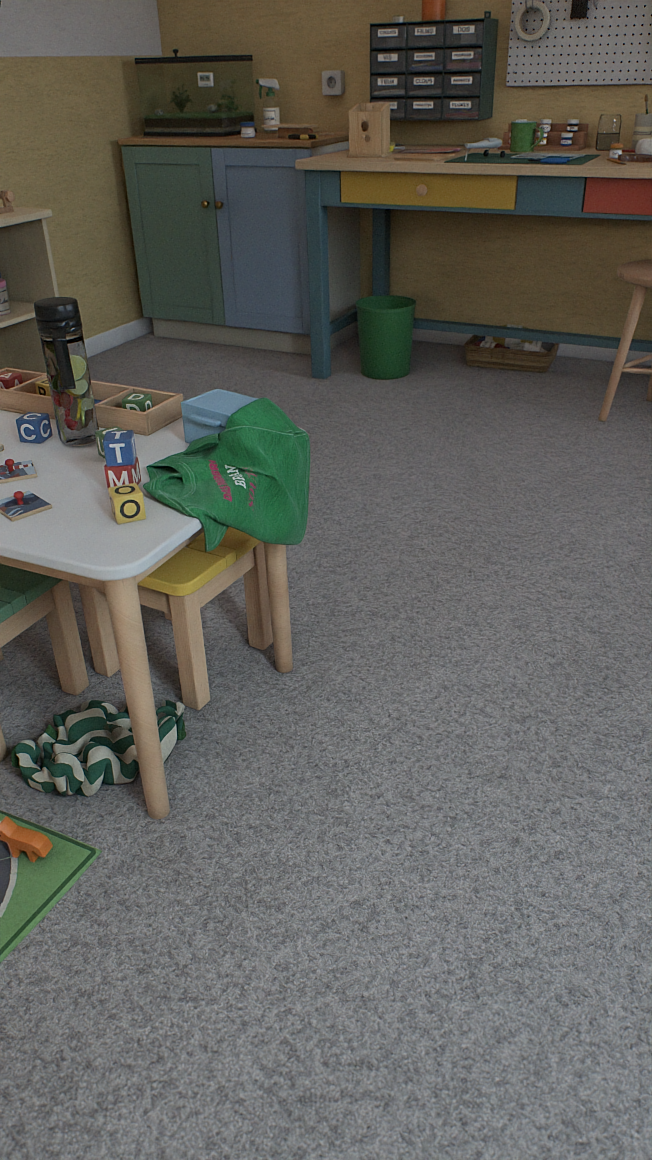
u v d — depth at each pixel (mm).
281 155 3166
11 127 3035
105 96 3396
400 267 3594
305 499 1475
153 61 3345
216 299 3571
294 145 3123
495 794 1405
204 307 3622
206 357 3557
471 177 2704
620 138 3027
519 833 1333
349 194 2901
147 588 1526
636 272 2591
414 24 3077
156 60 3337
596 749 1490
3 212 2707
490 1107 986
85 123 3334
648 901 1220
